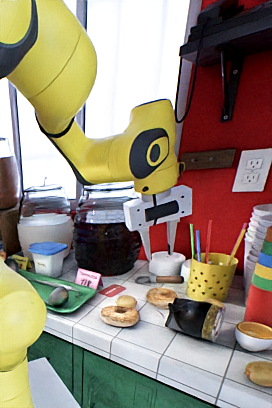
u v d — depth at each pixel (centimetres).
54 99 38.8
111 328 71.1
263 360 55.4
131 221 65.2
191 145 85.4
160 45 87.6
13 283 34.4
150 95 94.3
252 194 79.6
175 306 63.9
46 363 73.9
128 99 99.4
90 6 97.1
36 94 38.6
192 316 60.8
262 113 72.4
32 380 68.9
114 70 99.2
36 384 67.5
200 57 66.3
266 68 69.0
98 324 73.4
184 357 58.7
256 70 70.3
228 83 74.3
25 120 133.5
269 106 71.0
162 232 101.0
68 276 103.8
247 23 54.1
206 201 88.0
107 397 78.1
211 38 58.3
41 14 31.4
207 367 55.5
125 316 69.5
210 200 87.2
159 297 76.0
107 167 54.3
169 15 83.5
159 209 62.1
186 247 97.1
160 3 84.0
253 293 61.4
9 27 24.3
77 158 57.5
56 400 62.5
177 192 61.2
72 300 86.1
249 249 75.9
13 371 44.6
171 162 56.2
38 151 134.8
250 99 72.9
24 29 25.5
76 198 127.2
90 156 56.6
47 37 32.8
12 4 23.5
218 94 76.9
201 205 89.4
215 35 57.7
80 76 36.8
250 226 74.6
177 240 98.4
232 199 83.3
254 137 75.0
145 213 63.6
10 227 129.4
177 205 61.2
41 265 101.5
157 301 75.9
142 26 89.0
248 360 55.9
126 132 51.7
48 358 90.5
